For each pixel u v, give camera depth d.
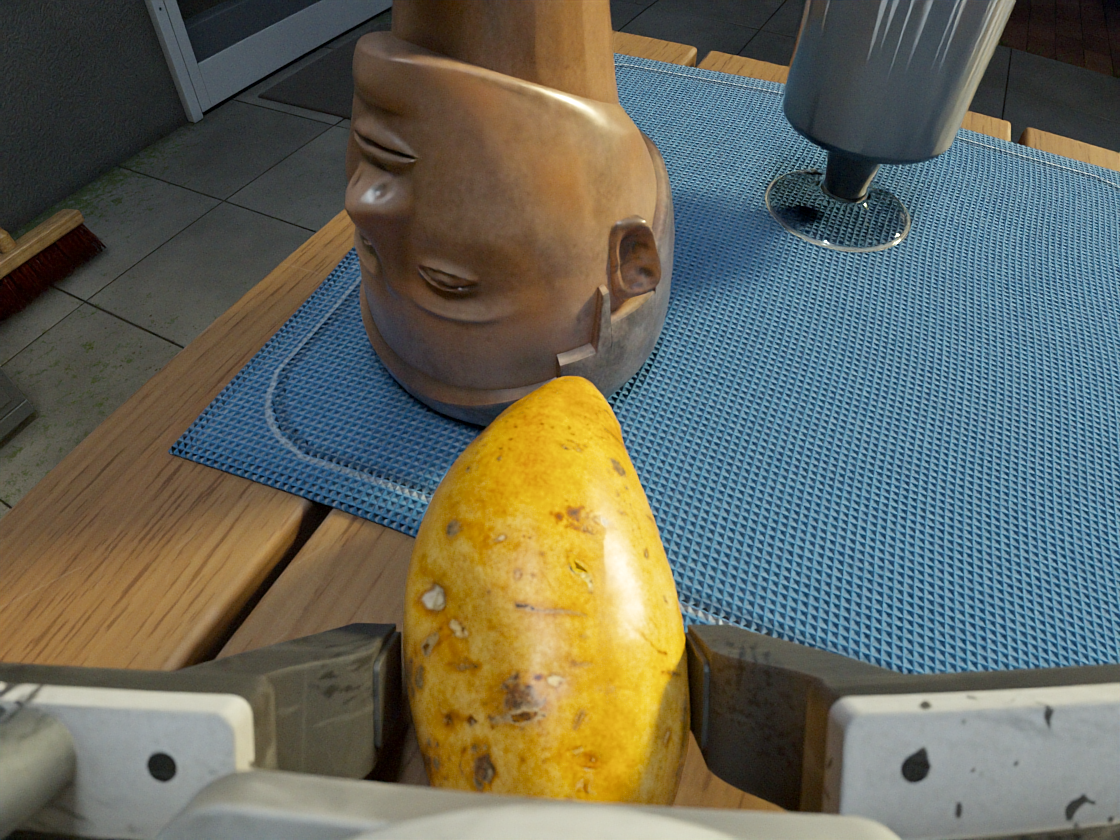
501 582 0.118
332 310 0.232
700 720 0.120
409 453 0.195
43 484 0.189
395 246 0.161
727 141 0.306
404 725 0.150
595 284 0.169
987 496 0.187
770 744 0.108
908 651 0.159
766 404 0.208
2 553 0.175
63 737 0.060
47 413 1.178
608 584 0.121
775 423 0.203
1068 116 1.933
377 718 0.117
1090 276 0.250
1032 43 2.288
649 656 0.118
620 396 0.209
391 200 0.148
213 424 0.201
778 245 0.258
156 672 0.070
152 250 1.474
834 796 0.064
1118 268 0.253
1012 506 0.185
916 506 0.185
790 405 0.208
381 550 0.177
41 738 0.058
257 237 1.496
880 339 0.226
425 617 0.126
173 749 0.061
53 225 1.339
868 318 0.233
